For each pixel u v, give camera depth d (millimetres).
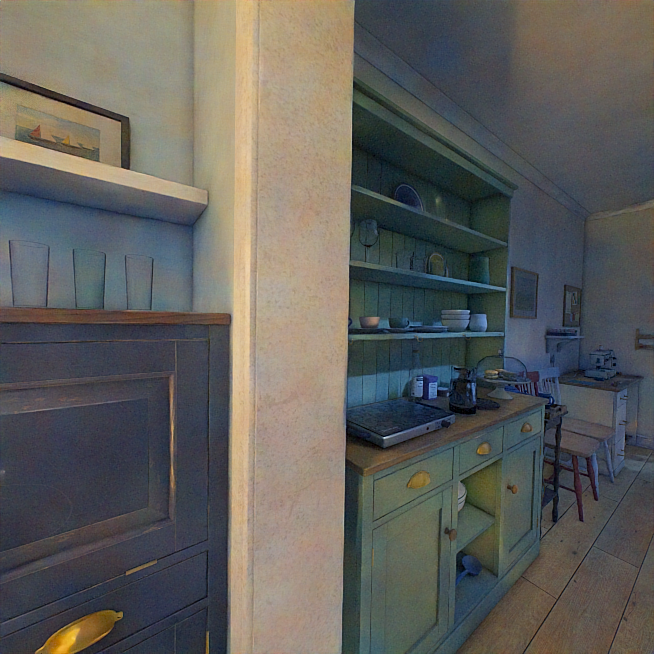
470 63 1462
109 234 844
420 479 934
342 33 588
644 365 3071
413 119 1146
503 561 1358
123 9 845
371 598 847
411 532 960
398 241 1513
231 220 625
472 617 1184
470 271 1733
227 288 649
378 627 868
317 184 566
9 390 449
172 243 939
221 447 630
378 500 849
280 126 516
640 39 1325
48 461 472
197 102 904
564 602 1331
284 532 550
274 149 511
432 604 1046
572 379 2828
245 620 519
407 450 912
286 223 530
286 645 561
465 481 1468
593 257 3402
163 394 571
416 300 1616
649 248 3041
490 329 1806
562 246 3048
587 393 2571
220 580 639
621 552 1632
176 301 951
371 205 1157
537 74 1519
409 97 1578
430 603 1038
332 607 625
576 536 1750
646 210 3057
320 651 610
